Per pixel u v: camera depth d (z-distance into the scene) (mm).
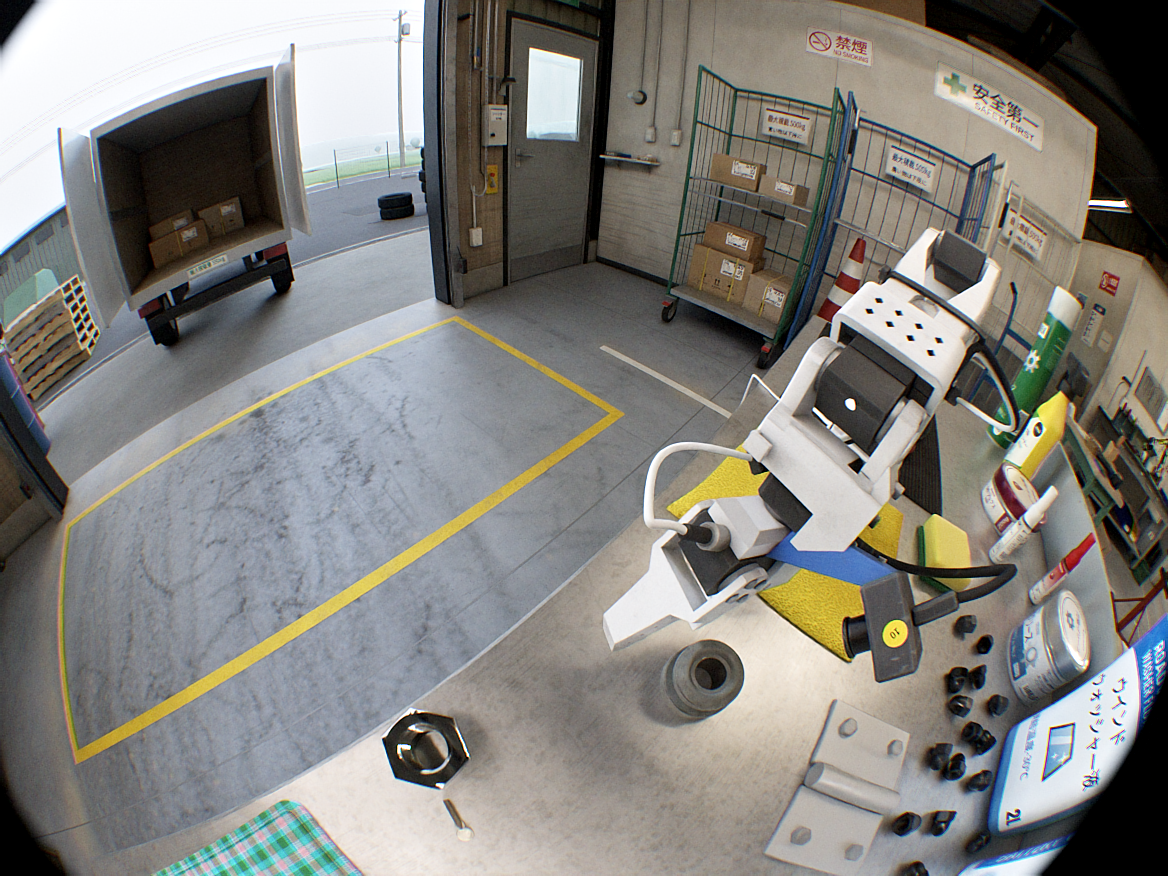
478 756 161
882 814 92
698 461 344
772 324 2085
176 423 1546
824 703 170
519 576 1131
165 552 980
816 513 119
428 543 1198
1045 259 725
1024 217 746
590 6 1852
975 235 865
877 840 77
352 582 1059
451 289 2475
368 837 111
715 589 142
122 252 1425
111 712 428
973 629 165
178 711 574
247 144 2650
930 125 999
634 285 3028
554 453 1539
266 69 1409
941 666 162
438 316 2449
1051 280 712
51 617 509
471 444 1559
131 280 1596
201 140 2204
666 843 118
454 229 2197
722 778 146
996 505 257
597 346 2204
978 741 91
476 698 188
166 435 1467
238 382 1850
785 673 193
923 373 92
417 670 879
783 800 126
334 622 949
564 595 244
